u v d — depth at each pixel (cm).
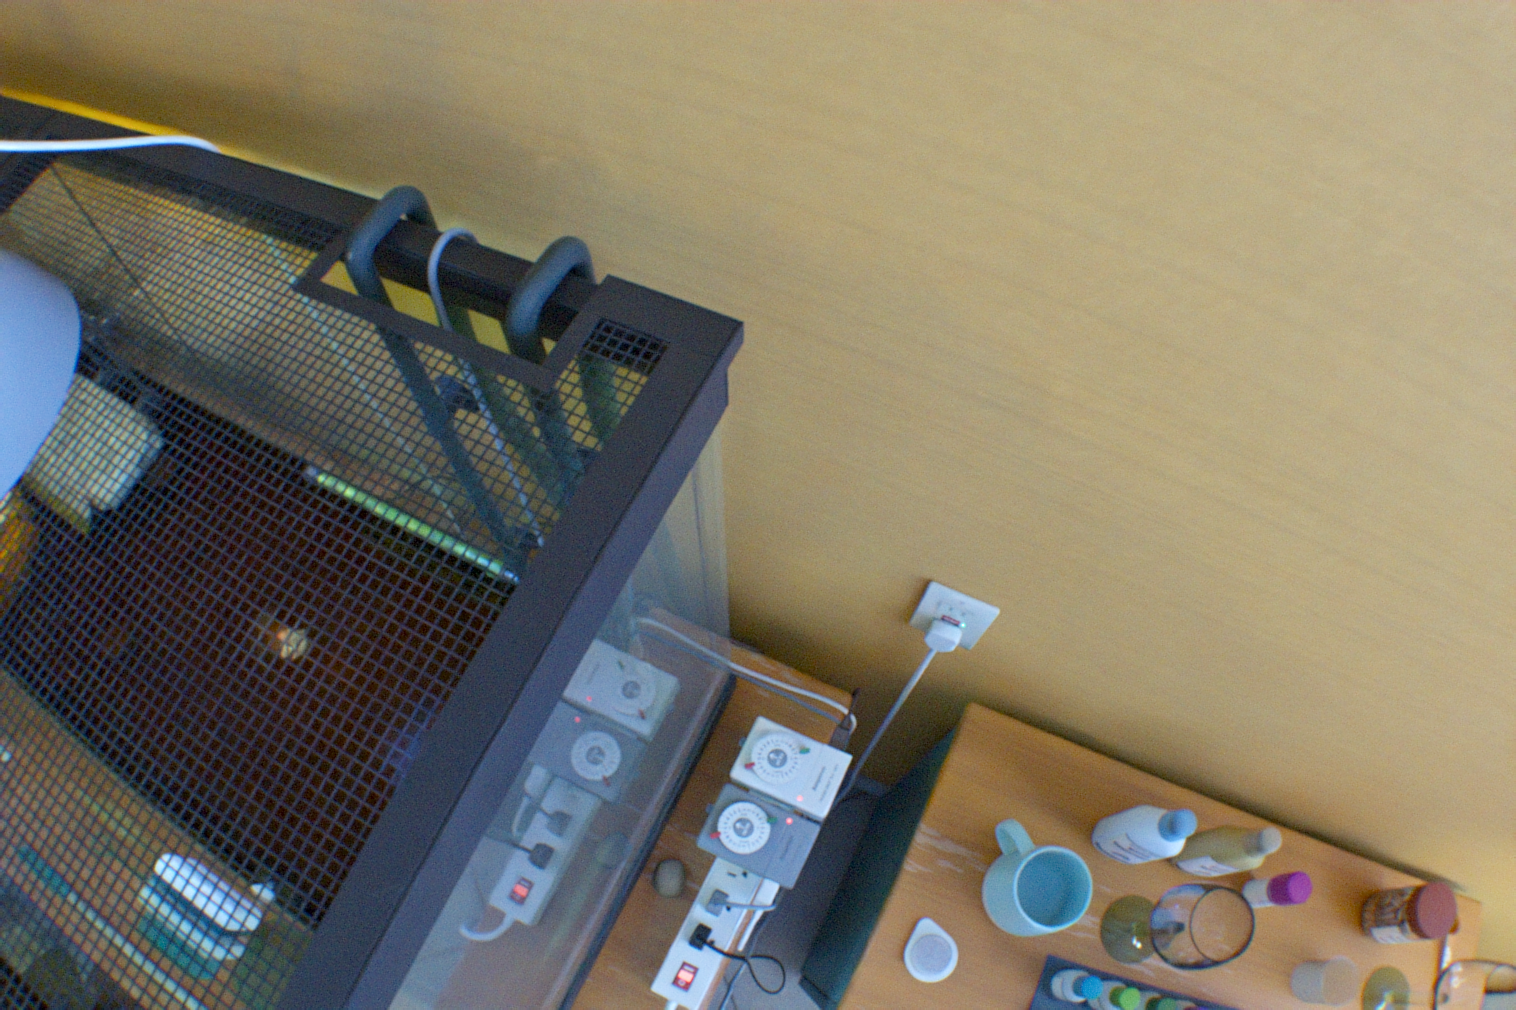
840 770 87.4
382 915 29.0
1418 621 49.5
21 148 37.8
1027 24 31.7
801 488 75.0
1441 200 27.8
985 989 79.0
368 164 61.6
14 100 56.0
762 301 55.8
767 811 85.5
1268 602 56.7
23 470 38.2
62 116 53.7
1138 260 39.2
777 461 72.9
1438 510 41.1
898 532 73.7
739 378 64.8
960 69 35.1
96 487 94.7
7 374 36.7
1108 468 53.6
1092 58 31.6
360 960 28.1
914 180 41.8
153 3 53.8
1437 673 52.8
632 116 46.5
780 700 98.0
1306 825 87.6
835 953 112.6
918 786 112.9
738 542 91.2
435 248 43.8
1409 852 80.9
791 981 148.4
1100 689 81.7
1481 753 57.8
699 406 40.2
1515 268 27.9
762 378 63.4
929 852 86.0
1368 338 35.3
